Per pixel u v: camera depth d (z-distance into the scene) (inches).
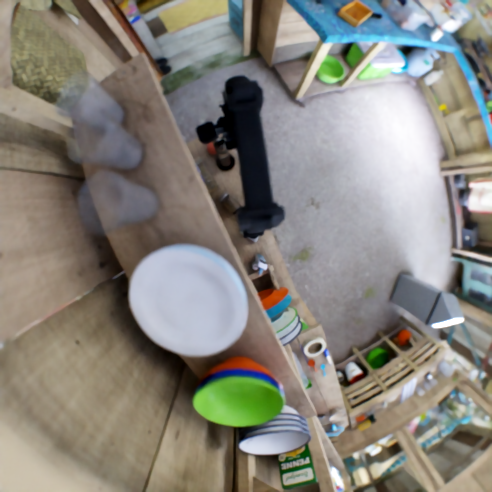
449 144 51.22
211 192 29.44
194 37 47.95
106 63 22.40
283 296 24.82
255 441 11.45
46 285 7.26
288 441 11.21
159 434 8.78
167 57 49.93
